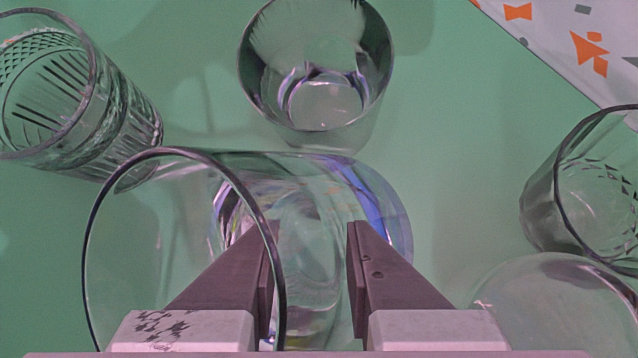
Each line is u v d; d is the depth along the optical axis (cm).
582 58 29.7
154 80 34.8
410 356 7.0
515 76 32.8
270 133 33.2
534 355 7.1
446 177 31.6
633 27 25.0
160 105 34.4
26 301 31.9
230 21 35.4
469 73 33.1
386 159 32.2
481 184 31.3
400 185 31.7
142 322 8.4
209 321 8.5
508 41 33.4
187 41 35.3
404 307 9.4
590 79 30.6
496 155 31.6
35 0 37.2
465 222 30.8
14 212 33.4
